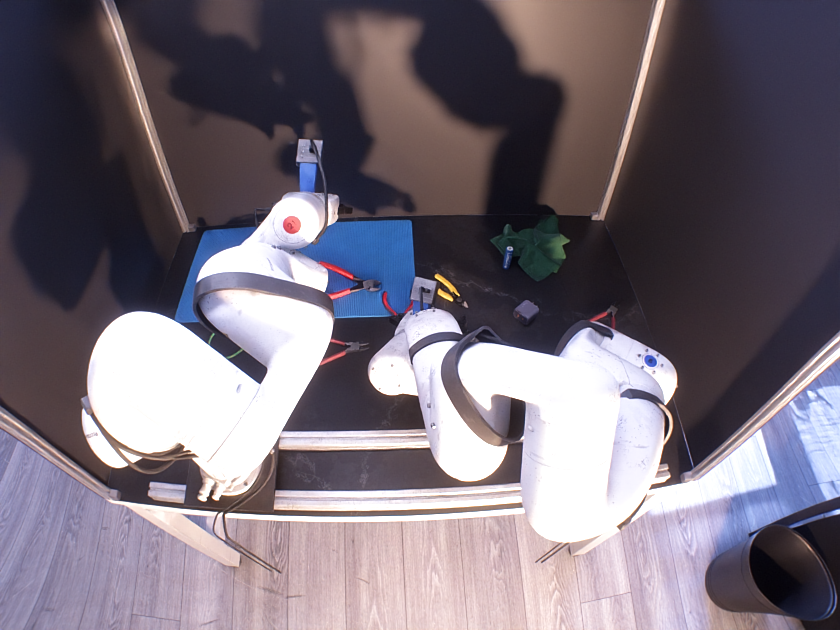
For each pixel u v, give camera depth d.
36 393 0.649
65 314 0.748
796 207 0.566
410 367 0.759
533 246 1.198
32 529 1.424
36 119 0.636
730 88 0.680
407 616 1.351
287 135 1.118
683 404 0.934
